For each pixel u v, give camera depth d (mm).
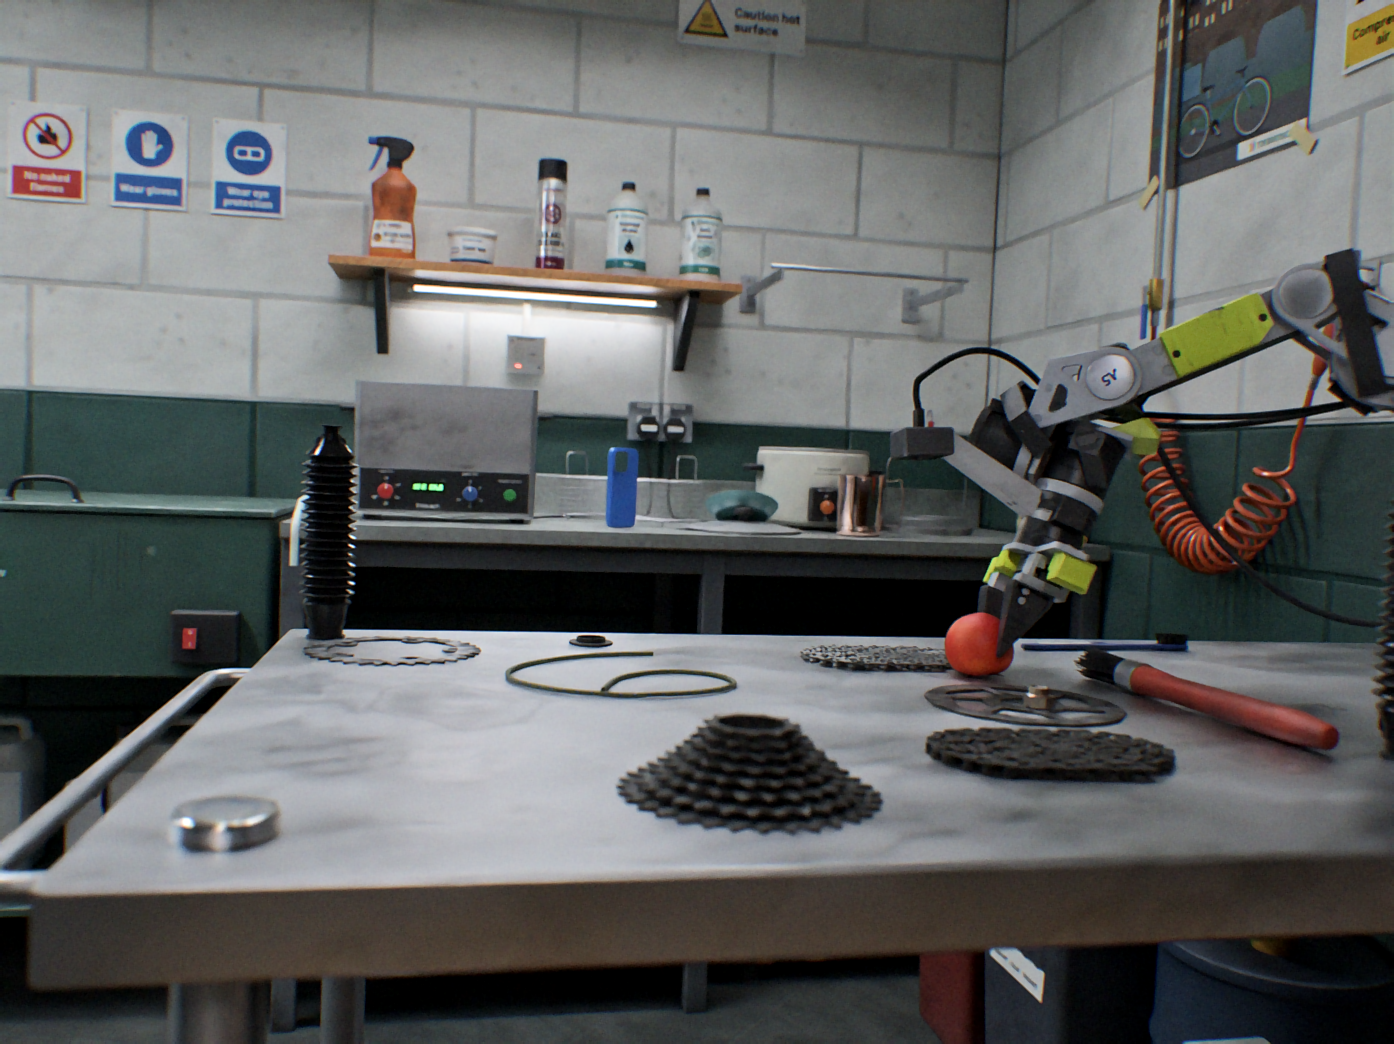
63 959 428
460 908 455
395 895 449
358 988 1040
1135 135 2226
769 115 2691
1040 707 816
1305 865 526
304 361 2527
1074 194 2446
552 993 2225
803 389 2742
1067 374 1011
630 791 574
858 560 2183
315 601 1000
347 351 2543
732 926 476
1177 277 2081
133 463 2474
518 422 2151
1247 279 1894
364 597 2580
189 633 1966
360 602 2579
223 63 2461
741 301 2695
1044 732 723
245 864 457
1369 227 1637
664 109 2644
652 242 2656
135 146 2435
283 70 2485
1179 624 2045
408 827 511
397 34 2525
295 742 650
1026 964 1767
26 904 495
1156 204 2153
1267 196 1852
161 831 491
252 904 440
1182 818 573
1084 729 736
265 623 2023
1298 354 1770
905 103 2749
